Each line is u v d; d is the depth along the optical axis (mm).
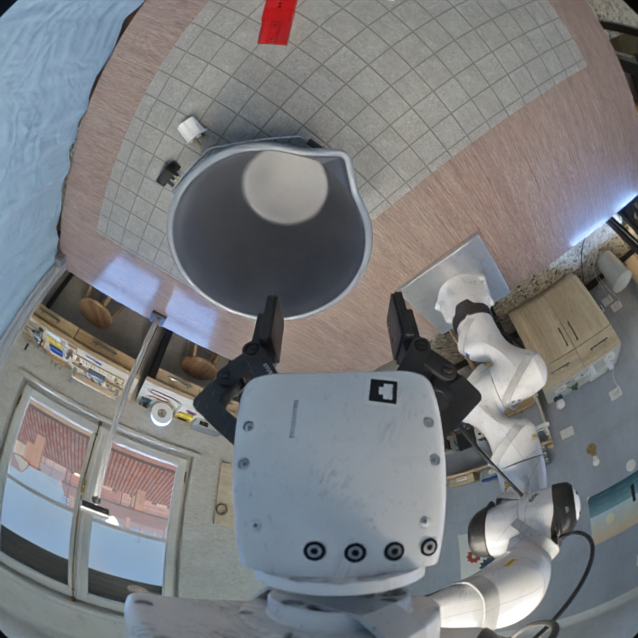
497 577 168
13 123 145
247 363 157
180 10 218
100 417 1338
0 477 581
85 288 1648
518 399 485
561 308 1550
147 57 289
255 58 340
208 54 319
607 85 188
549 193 503
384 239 668
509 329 2166
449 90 372
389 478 96
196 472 1665
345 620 53
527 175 483
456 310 686
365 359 1069
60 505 851
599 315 1254
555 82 271
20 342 1070
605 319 1202
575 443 1305
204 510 1533
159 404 1548
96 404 1381
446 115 417
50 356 1171
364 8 253
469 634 66
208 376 1919
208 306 855
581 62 185
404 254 700
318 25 289
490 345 562
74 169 448
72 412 1236
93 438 1271
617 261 1256
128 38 233
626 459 861
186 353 1945
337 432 112
